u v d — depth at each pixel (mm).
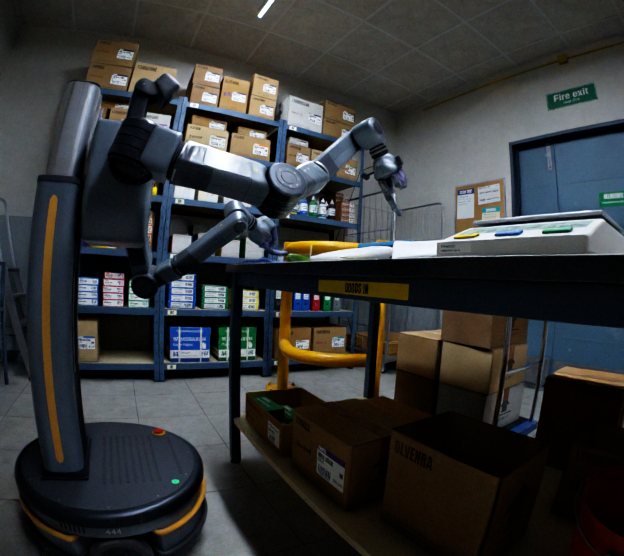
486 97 3100
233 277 1404
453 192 3494
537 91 2607
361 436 855
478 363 1431
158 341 2392
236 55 3028
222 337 2696
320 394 2497
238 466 1368
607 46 1930
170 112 2584
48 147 2235
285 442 1091
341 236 3847
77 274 824
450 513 593
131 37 2503
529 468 578
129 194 747
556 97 2448
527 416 2008
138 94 840
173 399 2078
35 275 646
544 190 2715
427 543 627
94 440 903
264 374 2857
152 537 681
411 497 688
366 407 1082
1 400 1414
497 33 2352
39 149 2191
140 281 1177
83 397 1808
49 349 664
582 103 2248
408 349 1794
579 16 1824
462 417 851
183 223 2724
